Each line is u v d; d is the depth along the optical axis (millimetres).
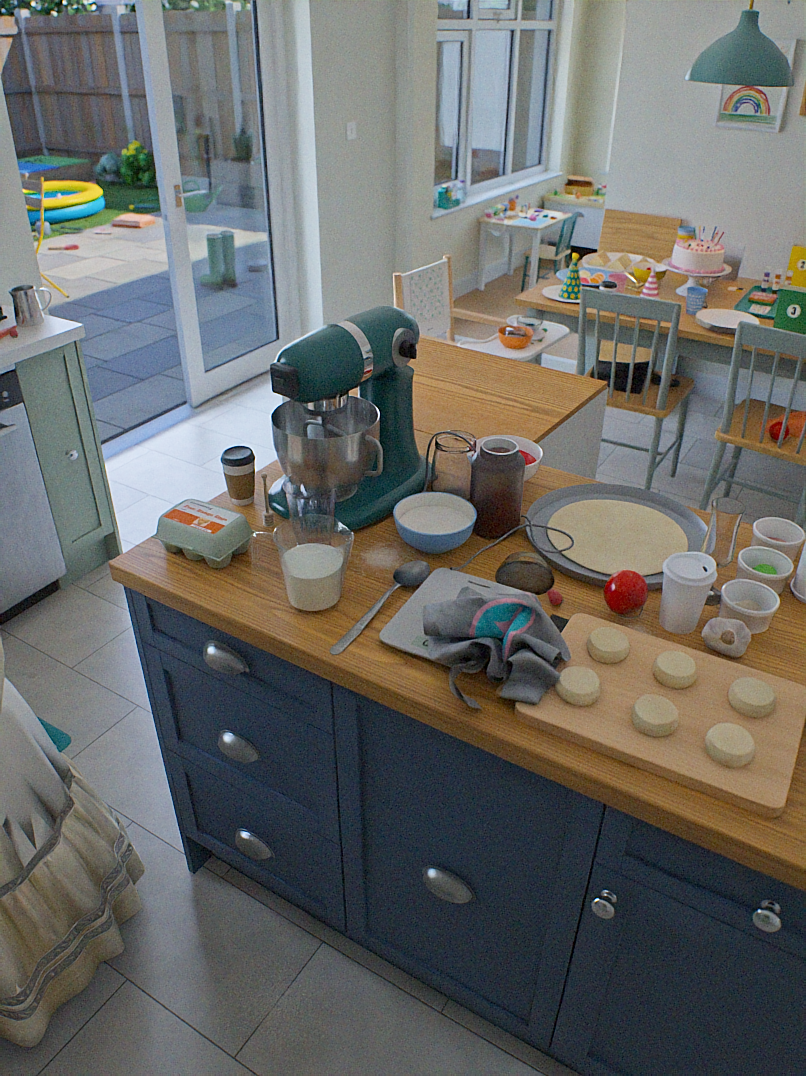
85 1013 1659
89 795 1715
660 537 1507
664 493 3505
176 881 1929
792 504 3439
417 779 1300
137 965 1751
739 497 3483
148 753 2264
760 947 1060
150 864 1967
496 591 1355
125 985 1712
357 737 1321
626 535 1512
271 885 1745
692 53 3684
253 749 1509
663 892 1110
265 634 1290
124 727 2345
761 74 2674
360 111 4325
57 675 2523
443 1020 1662
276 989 1713
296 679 1350
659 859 1095
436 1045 1619
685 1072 1289
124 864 1796
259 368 4544
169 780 1773
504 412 2289
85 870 1600
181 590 1379
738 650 1227
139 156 9100
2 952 1443
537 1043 1472
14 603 2640
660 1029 1270
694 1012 1206
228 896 1898
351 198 4486
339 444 1444
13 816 1435
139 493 3469
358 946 1799
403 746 1280
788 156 3674
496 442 1493
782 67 2698
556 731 1106
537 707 1128
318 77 3971
